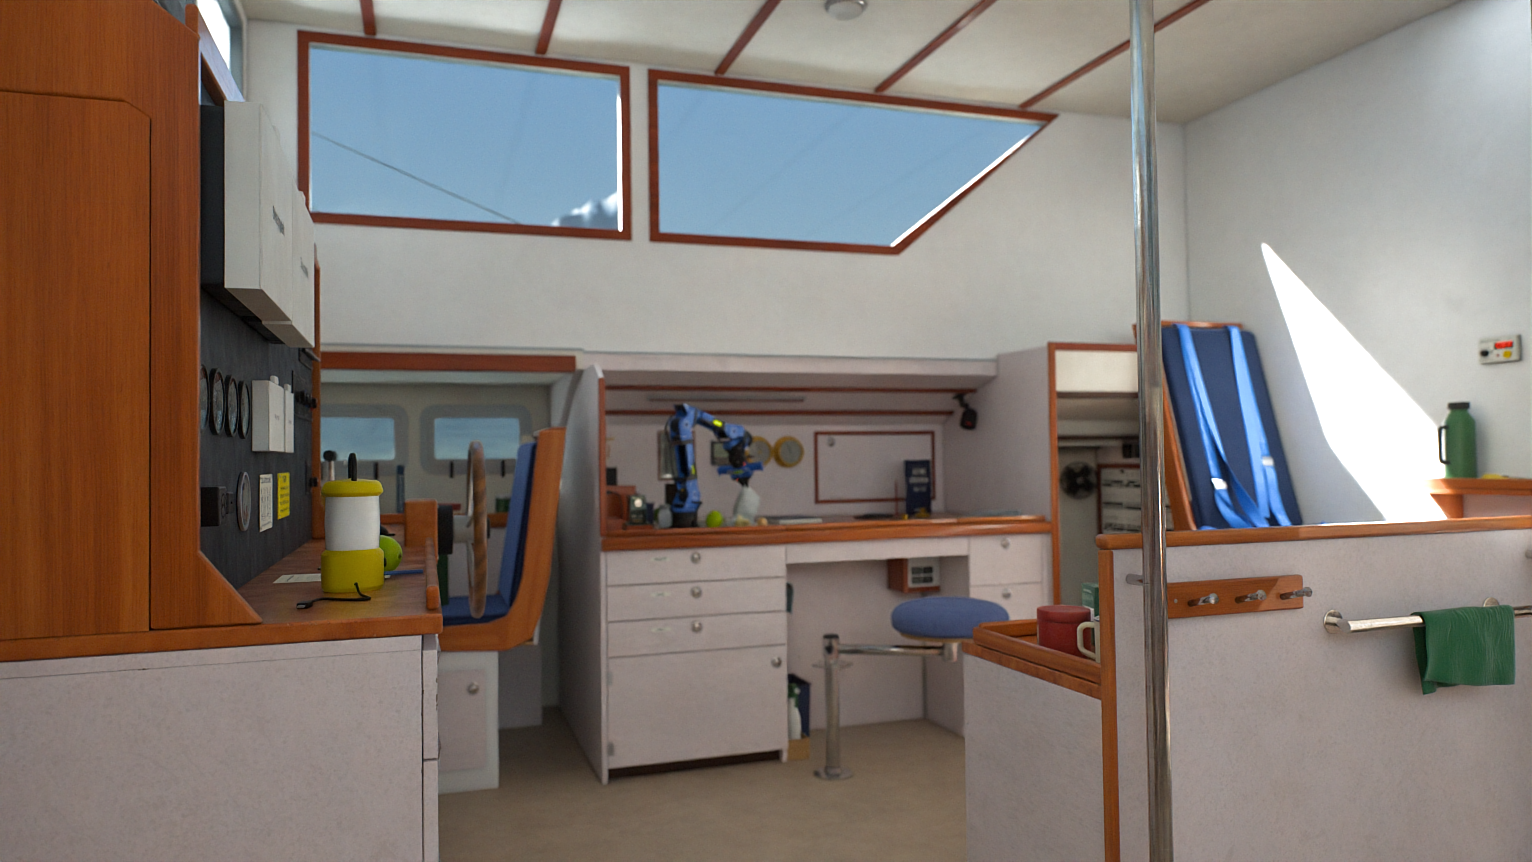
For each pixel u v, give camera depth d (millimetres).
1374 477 3830
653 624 3548
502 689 4228
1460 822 1931
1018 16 3579
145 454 1186
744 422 4549
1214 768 1751
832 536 3741
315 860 1231
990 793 2042
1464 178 3493
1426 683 1854
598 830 3046
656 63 3957
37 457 1152
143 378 1188
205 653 1199
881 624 4253
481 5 3433
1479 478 3260
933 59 3956
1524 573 2005
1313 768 1821
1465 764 1940
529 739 4055
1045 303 4508
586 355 3850
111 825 1164
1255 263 4372
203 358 1333
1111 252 4628
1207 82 4243
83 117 1176
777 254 4108
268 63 3526
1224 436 4125
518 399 4594
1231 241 4501
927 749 3840
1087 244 4588
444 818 3167
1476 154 3453
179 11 2228
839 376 4225
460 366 3688
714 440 4509
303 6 3422
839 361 4182
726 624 3633
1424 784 1905
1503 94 3365
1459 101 3508
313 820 1231
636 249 3923
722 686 3622
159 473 1189
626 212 3908
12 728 1136
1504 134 3363
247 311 1504
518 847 2920
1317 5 3524
